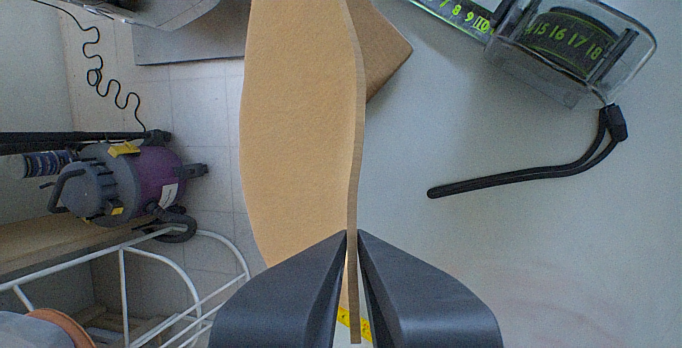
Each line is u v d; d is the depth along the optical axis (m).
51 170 1.436
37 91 1.668
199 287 1.724
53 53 1.729
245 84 0.231
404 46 0.240
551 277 0.243
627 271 0.229
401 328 0.068
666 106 0.210
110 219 1.297
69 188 1.202
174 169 1.469
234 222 1.602
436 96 0.249
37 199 1.684
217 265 1.669
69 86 1.792
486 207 0.250
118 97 1.703
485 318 0.068
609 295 0.234
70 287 1.848
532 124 0.233
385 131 0.264
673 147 0.212
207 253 1.677
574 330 0.244
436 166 0.256
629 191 0.222
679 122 0.209
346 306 0.198
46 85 1.704
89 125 1.789
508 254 0.250
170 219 1.371
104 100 1.733
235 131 1.528
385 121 0.263
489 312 0.069
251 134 0.240
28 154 1.363
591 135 0.224
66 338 0.908
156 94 1.630
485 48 0.225
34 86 1.655
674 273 0.221
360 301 0.292
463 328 0.067
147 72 1.627
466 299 0.075
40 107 1.682
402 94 0.256
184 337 1.805
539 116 0.231
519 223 0.245
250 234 1.585
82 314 1.852
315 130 0.188
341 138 0.171
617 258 0.229
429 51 0.246
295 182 0.220
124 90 1.685
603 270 0.233
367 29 0.252
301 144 0.203
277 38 0.190
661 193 0.217
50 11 1.710
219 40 1.436
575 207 0.233
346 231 0.141
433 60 0.246
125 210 1.277
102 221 1.314
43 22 1.682
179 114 1.607
